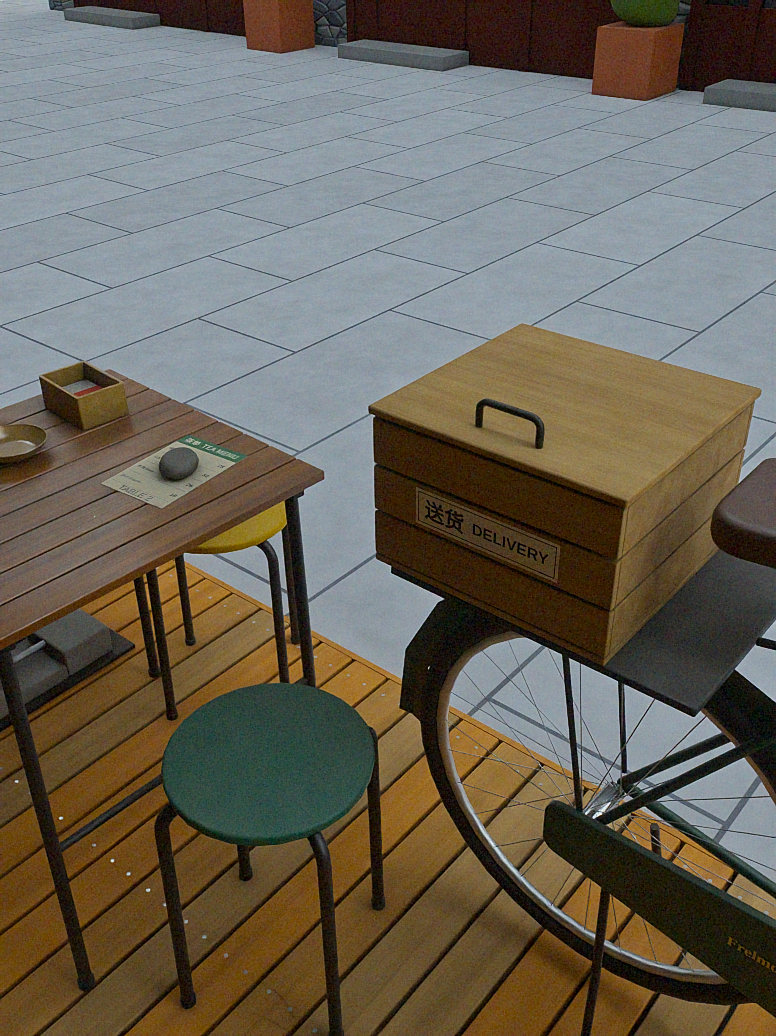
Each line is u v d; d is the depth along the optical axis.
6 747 2.113
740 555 1.069
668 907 1.378
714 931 1.340
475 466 1.150
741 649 1.177
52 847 1.495
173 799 1.400
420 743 2.104
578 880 1.827
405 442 1.207
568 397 1.227
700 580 1.289
